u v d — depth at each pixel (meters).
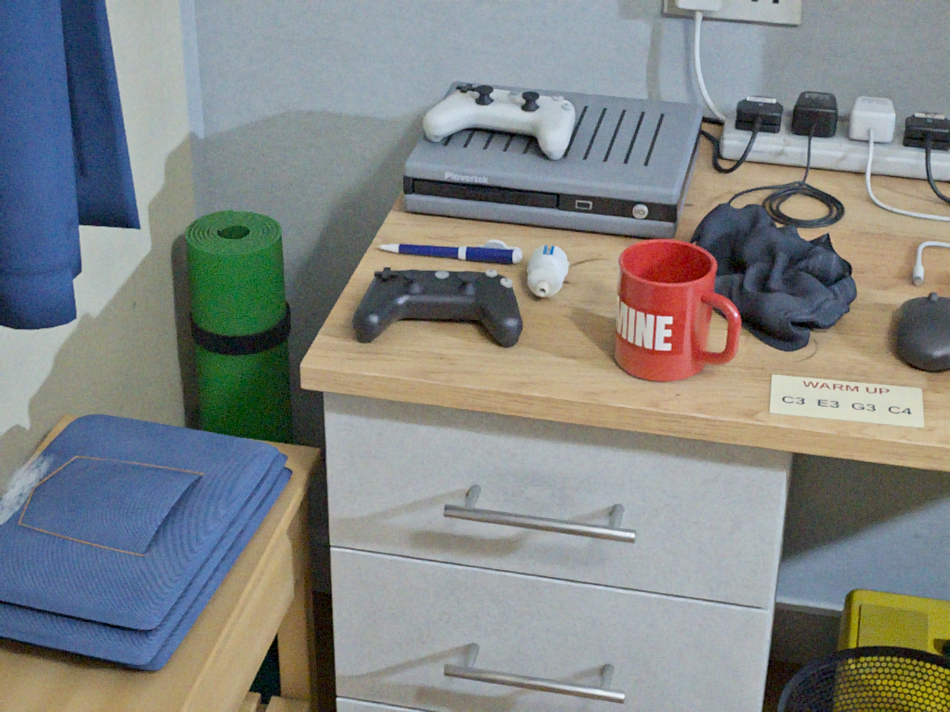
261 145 2.137
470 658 1.677
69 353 1.837
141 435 1.640
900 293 1.661
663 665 1.660
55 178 1.260
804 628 2.306
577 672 1.687
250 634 1.607
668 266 1.552
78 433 1.642
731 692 1.659
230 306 2.025
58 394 1.822
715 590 1.603
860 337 1.593
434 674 1.728
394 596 1.689
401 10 2.009
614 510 1.572
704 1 1.892
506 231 1.761
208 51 2.089
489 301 1.581
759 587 1.591
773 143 1.879
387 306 1.576
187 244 2.022
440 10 1.999
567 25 1.975
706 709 1.676
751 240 1.653
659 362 1.513
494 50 2.009
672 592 1.615
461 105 1.800
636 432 1.536
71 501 1.540
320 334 1.590
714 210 1.688
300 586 1.770
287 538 1.687
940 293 1.662
